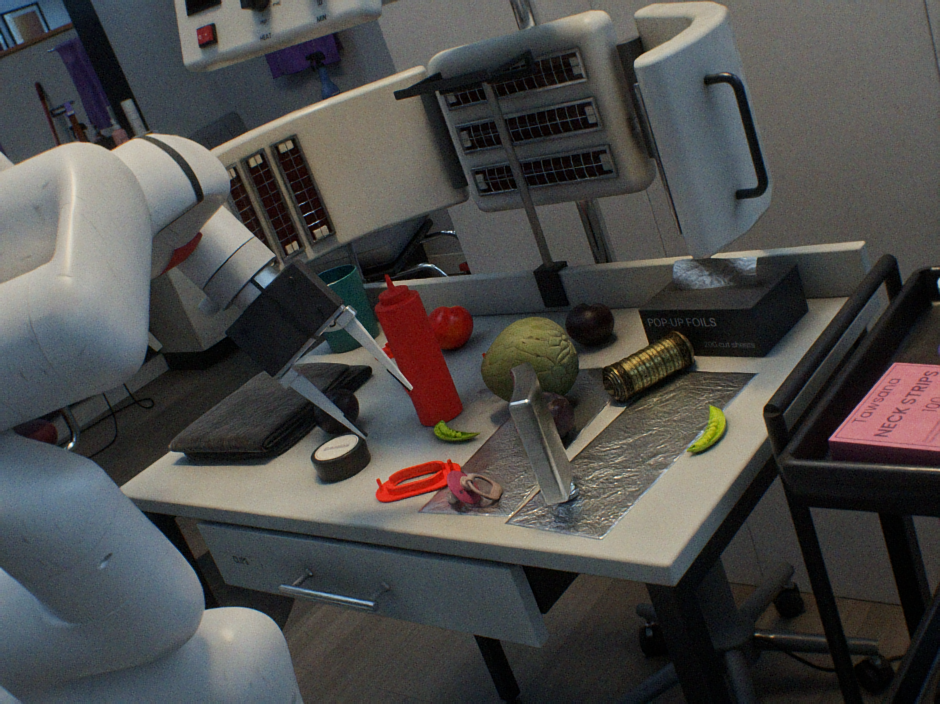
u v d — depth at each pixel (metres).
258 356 1.095
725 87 1.117
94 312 0.653
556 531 1.035
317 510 1.249
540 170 1.524
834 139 1.627
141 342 0.690
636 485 1.060
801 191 1.698
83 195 0.705
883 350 1.084
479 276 1.622
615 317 1.463
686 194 1.093
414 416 1.395
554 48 1.420
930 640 1.157
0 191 0.733
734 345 1.229
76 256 0.667
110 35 4.734
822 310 1.267
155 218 0.904
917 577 1.380
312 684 2.371
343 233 1.698
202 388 4.489
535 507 1.088
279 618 2.654
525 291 1.571
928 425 0.889
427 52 2.000
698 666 0.992
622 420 1.191
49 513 0.674
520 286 1.572
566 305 1.531
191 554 1.556
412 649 2.361
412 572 1.160
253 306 1.090
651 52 1.066
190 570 0.781
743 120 1.076
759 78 1.650
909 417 0.909
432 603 1.166
